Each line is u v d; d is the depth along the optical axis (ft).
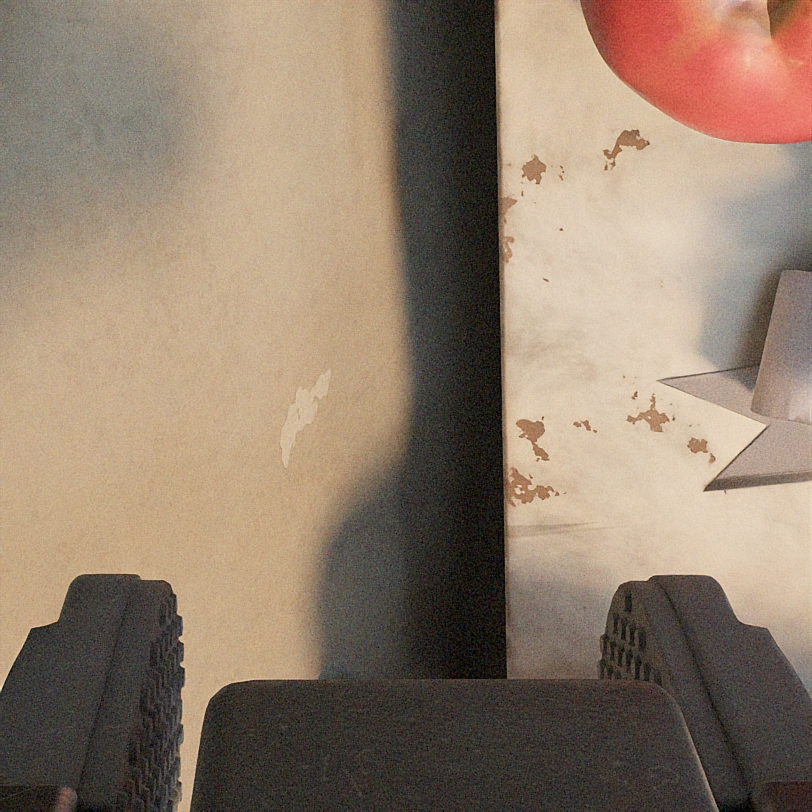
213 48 0.924
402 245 1.225
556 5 0.902
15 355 0.827
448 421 1.400
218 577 1.085
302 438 1.150
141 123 0.878
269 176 1.018
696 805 0.280
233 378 1.038
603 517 1.109
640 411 1.039
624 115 0.920
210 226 0.968
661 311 0.985
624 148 0.933
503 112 0.960
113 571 0.963
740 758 0.433
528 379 1.071
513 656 1.240
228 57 0.941
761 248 0.925
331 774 0.285
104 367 0.903
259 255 1.030
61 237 0.838
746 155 0.896
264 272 1.042
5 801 0.401
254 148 0.993
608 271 0.988
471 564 1.545
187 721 1.095
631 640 0.531
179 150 0.918
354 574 1.294
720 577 1.087
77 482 0.906
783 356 0.910
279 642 1.197
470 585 1.557
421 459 1.364
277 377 1.093
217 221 0.974
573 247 0.991
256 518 1.115
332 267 1.127
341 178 1.107
